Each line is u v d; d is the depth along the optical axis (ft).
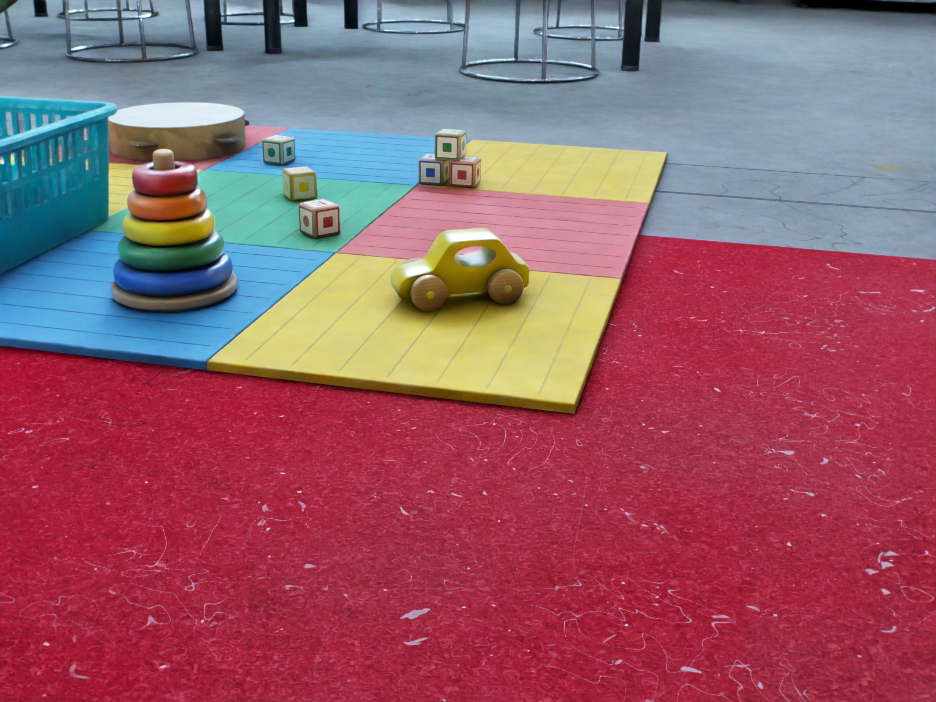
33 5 12.101
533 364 2.887
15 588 1.976
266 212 4.219
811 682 1.768
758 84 7.529
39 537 2.133
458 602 1.959
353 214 4.204
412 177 4.769
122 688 1.732
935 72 8.229
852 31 10.744
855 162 5.324
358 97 6.811
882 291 3.550
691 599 1.976
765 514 2.252
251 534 2.156
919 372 2.942
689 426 2.623
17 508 2.232
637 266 3.753
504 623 1.904
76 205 3.848
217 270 3.253
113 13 11.362
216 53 8.599
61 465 2.402
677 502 2.293
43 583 1.992
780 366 2.967
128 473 2.374
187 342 2.995
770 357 3.025
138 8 7.996
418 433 2.570
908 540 2.166
